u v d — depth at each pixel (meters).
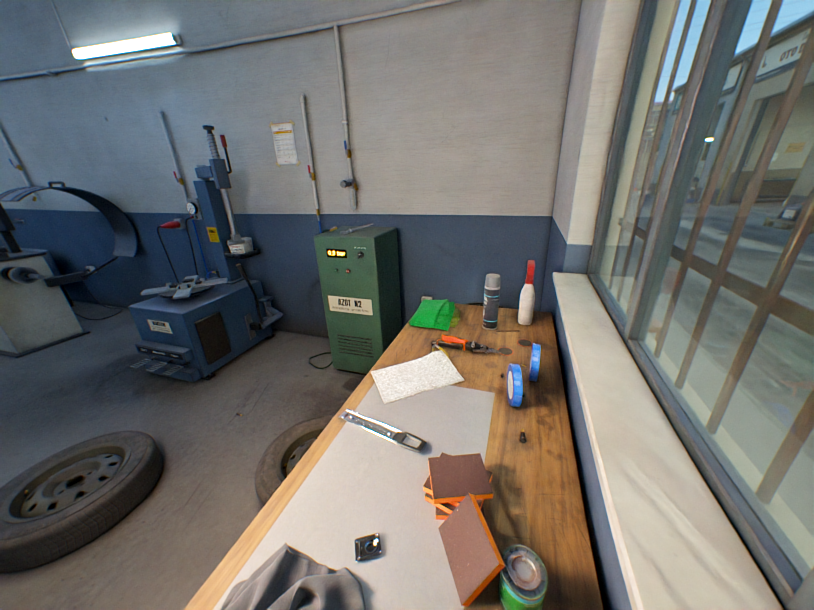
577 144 1.302
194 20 2.411
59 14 2.767
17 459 1.917
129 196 3.328
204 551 1.391
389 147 2.300
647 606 0.335
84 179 3.440
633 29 1.046
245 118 2.575
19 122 3.411
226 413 2.195
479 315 1.520
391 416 0.907
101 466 1.628
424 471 0.734
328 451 0.796
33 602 1.273
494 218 2.255
